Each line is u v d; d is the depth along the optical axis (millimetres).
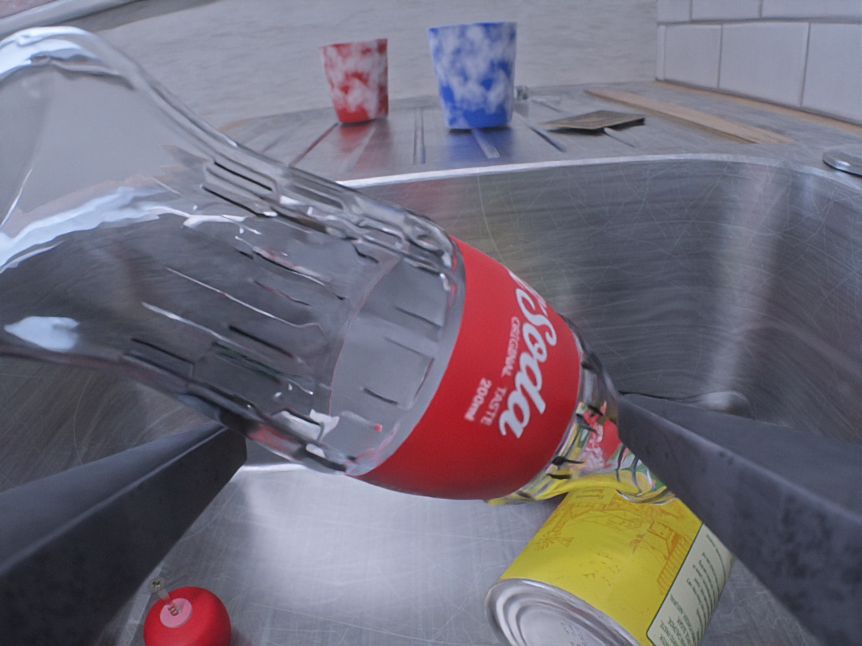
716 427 76
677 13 592
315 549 271
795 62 397
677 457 80
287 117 622
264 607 241
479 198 261
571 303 286
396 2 646
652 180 257
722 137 321
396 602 239
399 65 687
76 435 227
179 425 300
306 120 589
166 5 631
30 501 56
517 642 194
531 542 194
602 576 159
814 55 371
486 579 246
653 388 312
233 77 685
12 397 191
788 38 399
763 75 447
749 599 216
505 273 97
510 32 368
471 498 101
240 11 642
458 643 218
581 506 193
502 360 85
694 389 306
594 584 157
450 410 82
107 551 57
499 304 88
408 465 86
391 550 267
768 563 55
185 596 218
